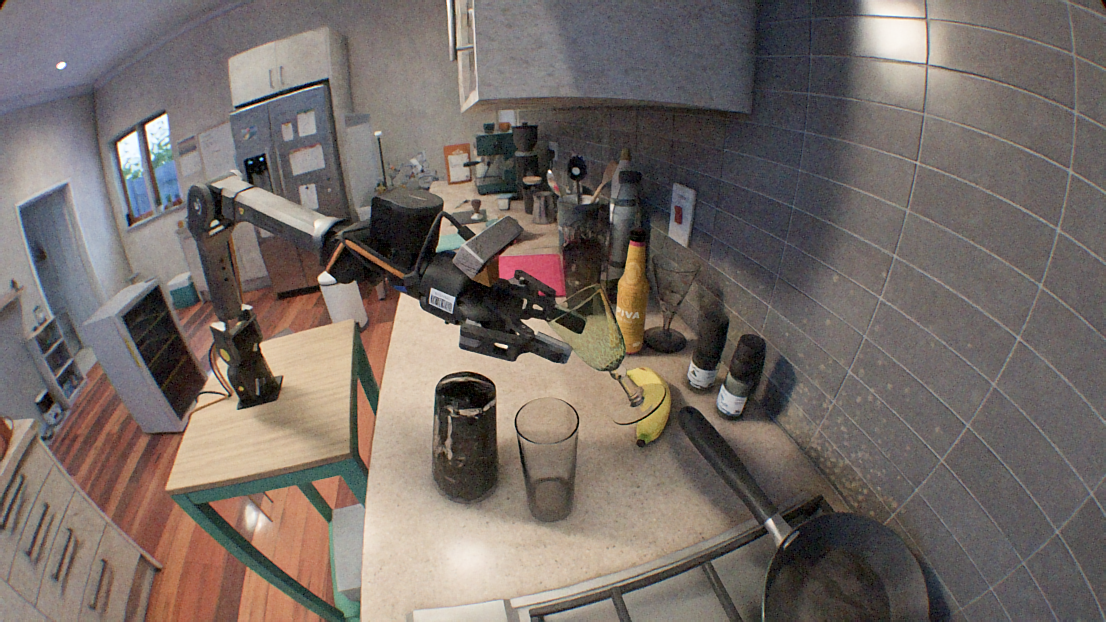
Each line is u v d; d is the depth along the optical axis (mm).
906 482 273
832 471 393
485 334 342
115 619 367
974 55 117
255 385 557
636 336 651
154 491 1091
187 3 1326
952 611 159
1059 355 101
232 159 2646
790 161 403
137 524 893
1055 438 97
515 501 424
